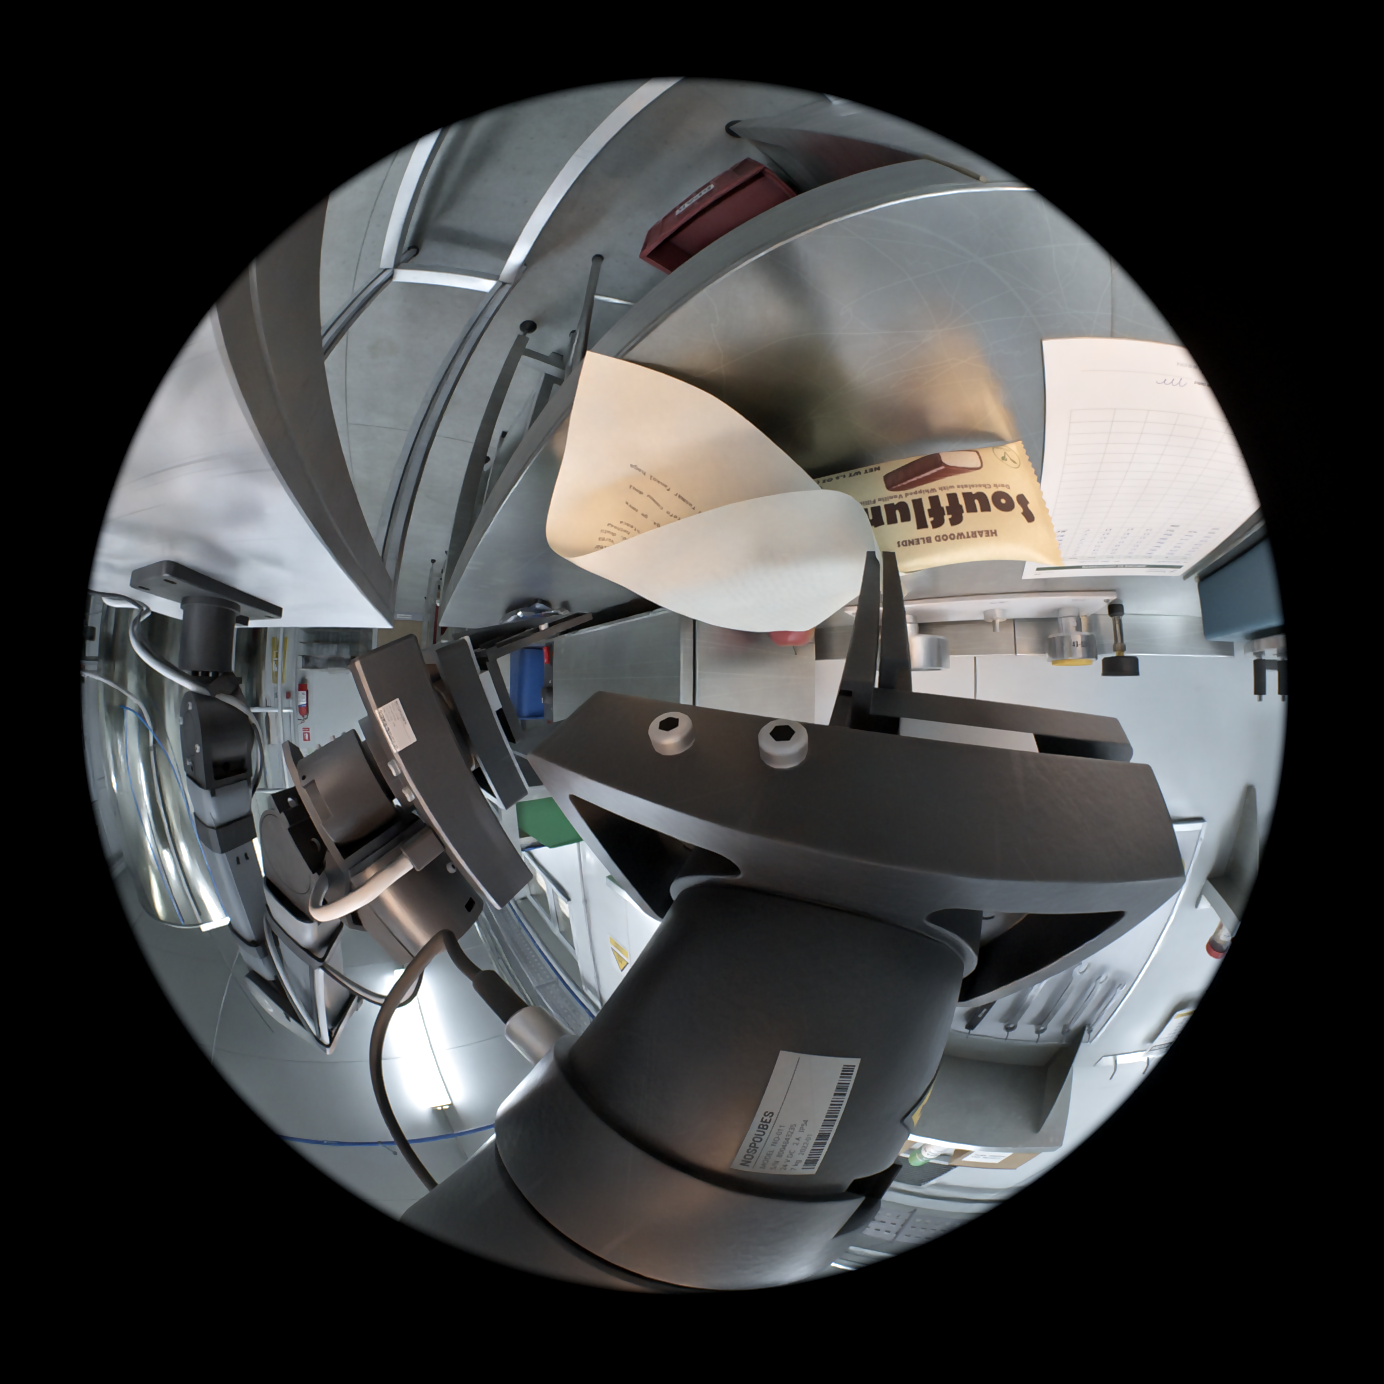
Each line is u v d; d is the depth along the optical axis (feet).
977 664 1.396
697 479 0.428
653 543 0.416
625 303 1.335
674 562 0.459
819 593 0.515
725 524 0.377
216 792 0.240
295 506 0.219
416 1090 1.700
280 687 2.368
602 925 4.261
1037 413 0.179
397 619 11.876
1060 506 0.325
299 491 0.213
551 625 0.686
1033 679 1.154
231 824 0.276
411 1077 1.933
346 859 0.329
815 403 0.318
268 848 0.287
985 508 0.285
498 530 0.673
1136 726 0.646
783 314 0.191
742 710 1.386
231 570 0.251
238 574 0.280
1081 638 0.700
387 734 0.294
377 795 0.400
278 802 0.297
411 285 0.786
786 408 0.336
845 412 0.323
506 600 1.317
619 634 1.425
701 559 0.451
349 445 2.368
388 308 0.885
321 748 0.364
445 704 0.533
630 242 1.034
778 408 0.339
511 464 0.552
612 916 4.027
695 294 0.177
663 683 1.218
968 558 0.322
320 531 0.320
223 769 0.293
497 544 0.750
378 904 0.333
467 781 0.385
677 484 0.450
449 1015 3.969
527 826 2.391
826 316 0.182
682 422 0.349
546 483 0.513
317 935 0.311
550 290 1.402
